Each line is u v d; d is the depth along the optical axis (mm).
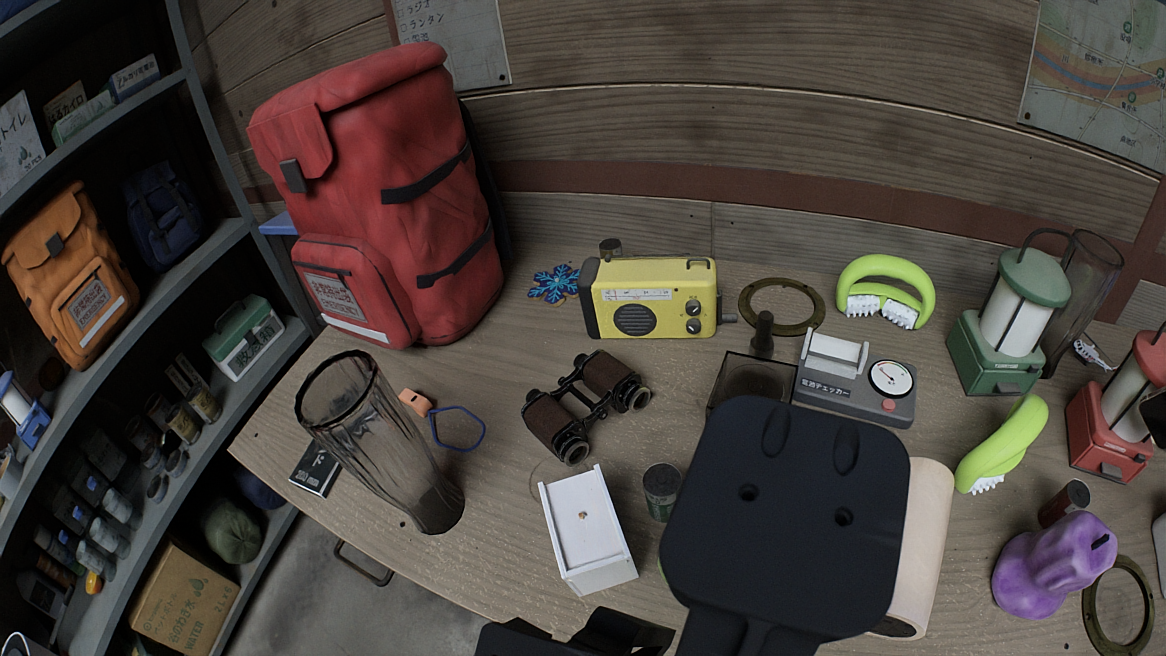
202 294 1047
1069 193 456
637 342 591
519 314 649
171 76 538
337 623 921
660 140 615
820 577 72
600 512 362
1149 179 378
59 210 346
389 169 418
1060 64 353
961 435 440
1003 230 533
